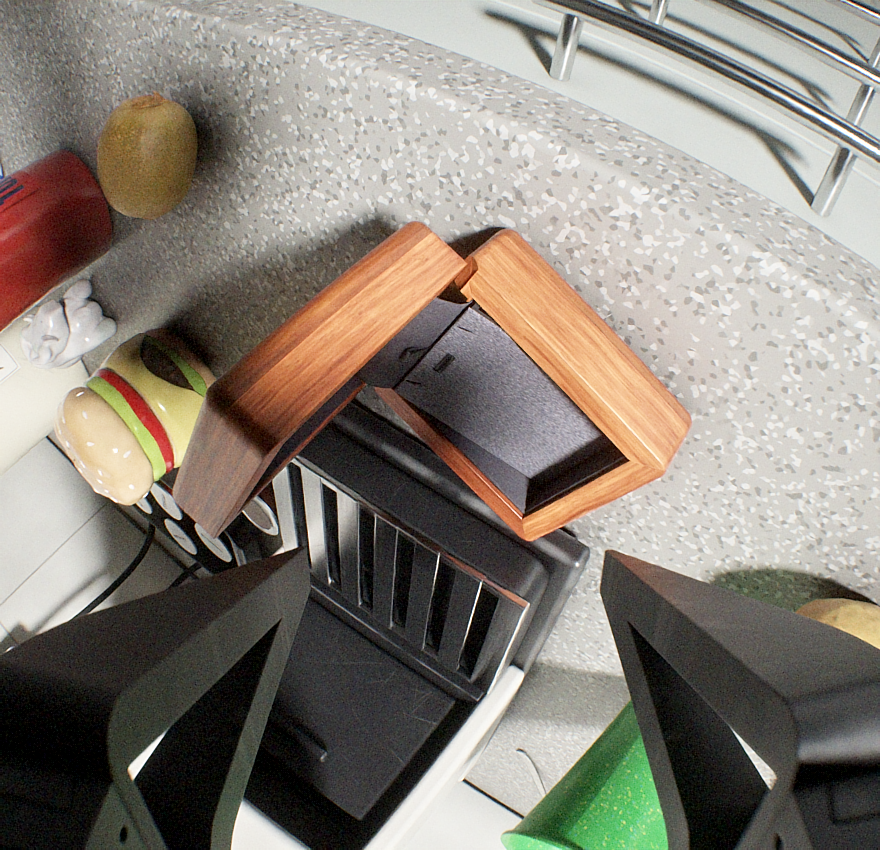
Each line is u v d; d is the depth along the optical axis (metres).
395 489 0.305
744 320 0.196
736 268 0.187
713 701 0.088
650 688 0.113
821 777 0.064
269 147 0.267
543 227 0.219
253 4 0.252
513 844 0.310
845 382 0.185
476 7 0.350
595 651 0.355
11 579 0.700
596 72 0.311
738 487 0.235
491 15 0.344
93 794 0.064
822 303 0.176
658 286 0.207
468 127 0.211
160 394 0.384
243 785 0.107
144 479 0.384
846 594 0.230
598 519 0.290
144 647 0.084
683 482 0.249
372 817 0.326
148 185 0.268
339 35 0.234
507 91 0.217
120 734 0.069
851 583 0.226
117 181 0.267
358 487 0.304
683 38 0.251
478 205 0.228
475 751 0.390
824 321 0.179
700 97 0.315
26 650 0.076
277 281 0.320
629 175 0.194
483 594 0.333
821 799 0.062
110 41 0.280
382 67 0.218
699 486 0.246
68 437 0.373
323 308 0.180
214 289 0.357
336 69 0.224
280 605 0.127
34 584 0.703
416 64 0.223
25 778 0.064
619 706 0.378
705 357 0.212
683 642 0.099
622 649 0.128
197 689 0.091
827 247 0.190
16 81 0.354
